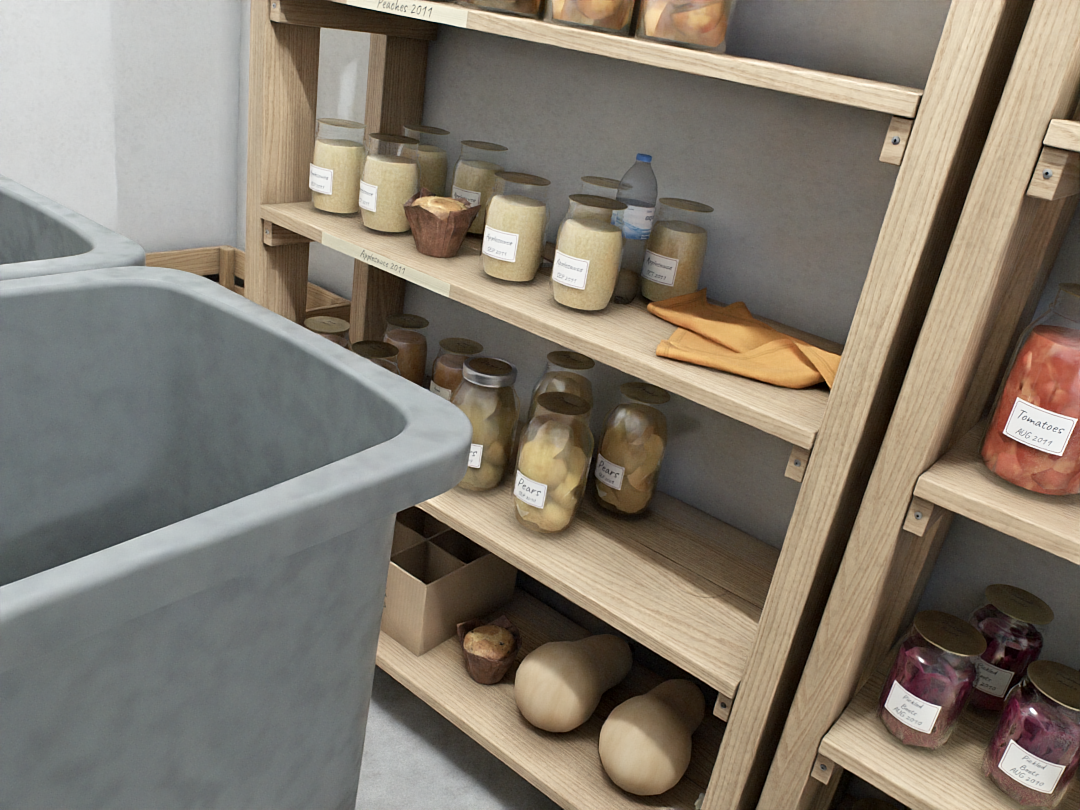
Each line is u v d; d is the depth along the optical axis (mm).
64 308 491
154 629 314
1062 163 663
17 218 637
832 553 892
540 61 1286
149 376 536
